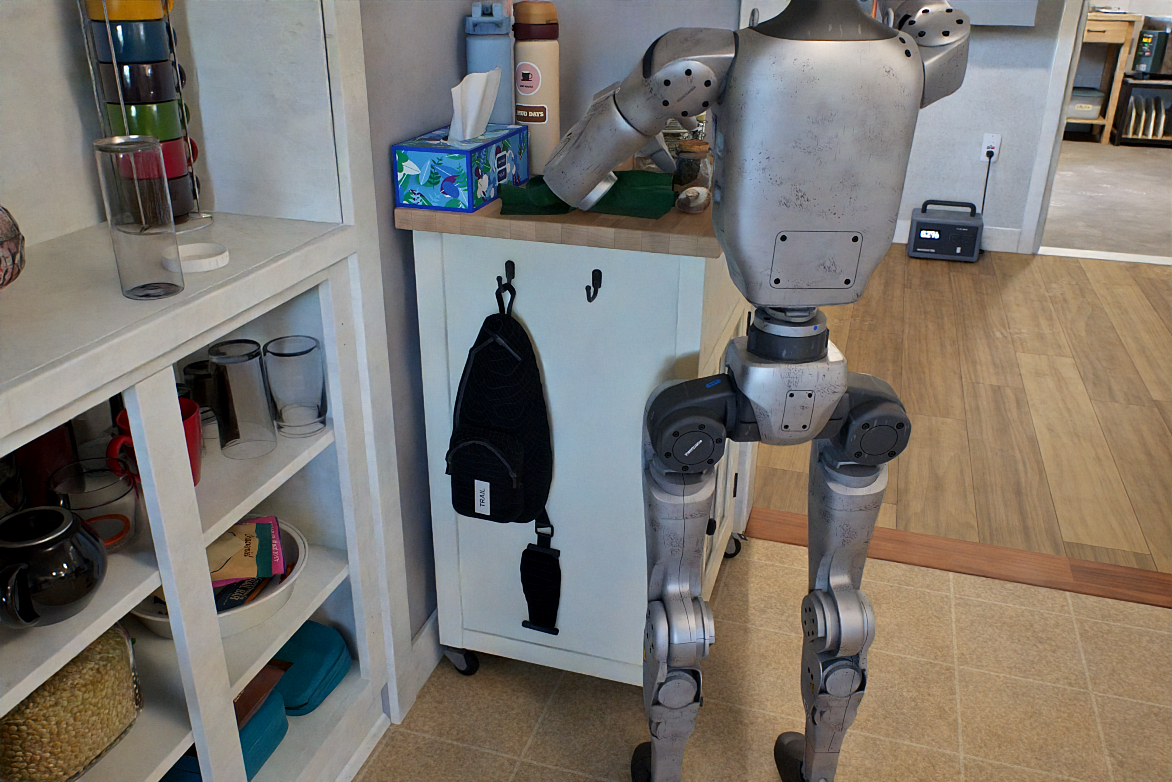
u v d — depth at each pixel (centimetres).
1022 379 302.1
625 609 159.2
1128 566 209.6
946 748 160.9
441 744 160.7
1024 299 372.9
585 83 191.8
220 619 127.8
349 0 121.0
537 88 155.8
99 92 125.2
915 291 380.6
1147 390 295.2
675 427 115.4
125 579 104.2
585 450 149.5
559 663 167.2
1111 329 343.6
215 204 133.6
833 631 130.9
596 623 162.1
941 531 221.7
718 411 117.8
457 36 155.6
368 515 146.7
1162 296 377.7
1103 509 231.2
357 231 130.0
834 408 115.4
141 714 117.5
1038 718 167.4
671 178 145.3
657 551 128.4
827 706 136.9
